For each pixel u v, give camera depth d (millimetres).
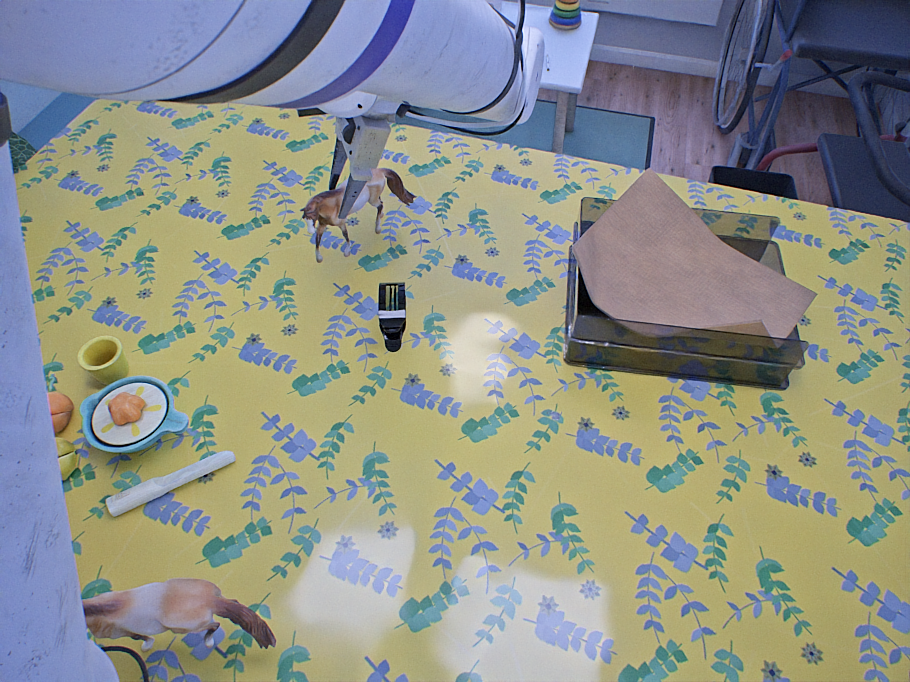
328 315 1039
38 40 163
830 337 1027
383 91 401
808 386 970
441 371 977
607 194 1226
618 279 1004
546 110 2756
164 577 788
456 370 979
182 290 1067
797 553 816
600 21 2890
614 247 1037
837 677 730
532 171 1264
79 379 959
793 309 975
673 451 901
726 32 2796
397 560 805
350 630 755
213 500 849
